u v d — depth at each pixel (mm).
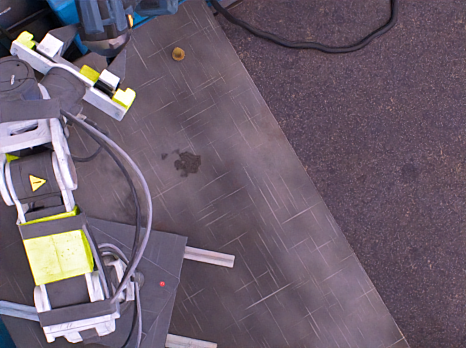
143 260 1363
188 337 1386
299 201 1413
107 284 952
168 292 1358
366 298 1399
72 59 2153
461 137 2294
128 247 1373
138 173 932
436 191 2277
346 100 2299
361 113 2296
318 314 1394
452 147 2291
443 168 2284
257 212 1410
